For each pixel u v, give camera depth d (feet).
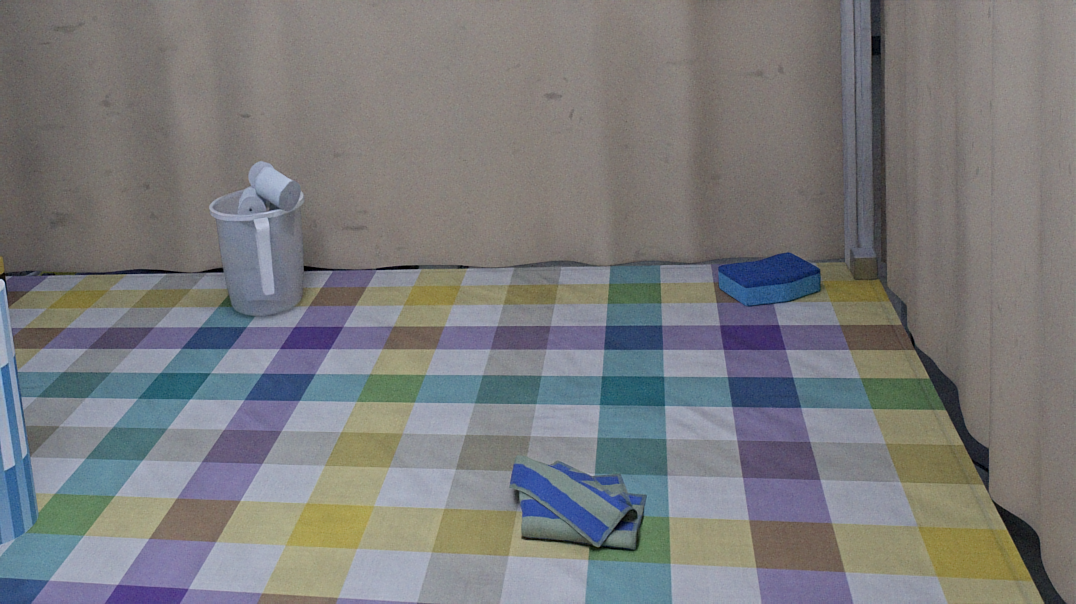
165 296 5.277
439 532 3.234
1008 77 2.873
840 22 4.661
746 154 4.875
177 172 5.477
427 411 3.931
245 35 5.291
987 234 3.240
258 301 5.089
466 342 4.435
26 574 3.259
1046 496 2.765
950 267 3.684
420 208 5.254
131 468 3.777
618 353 4.198
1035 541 7.733
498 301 4.790
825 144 4.754
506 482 3.446
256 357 4.515
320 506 3.431
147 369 4.520
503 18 4.983
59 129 5.620
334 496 3.476
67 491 3.679
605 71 4.901
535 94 5.040
